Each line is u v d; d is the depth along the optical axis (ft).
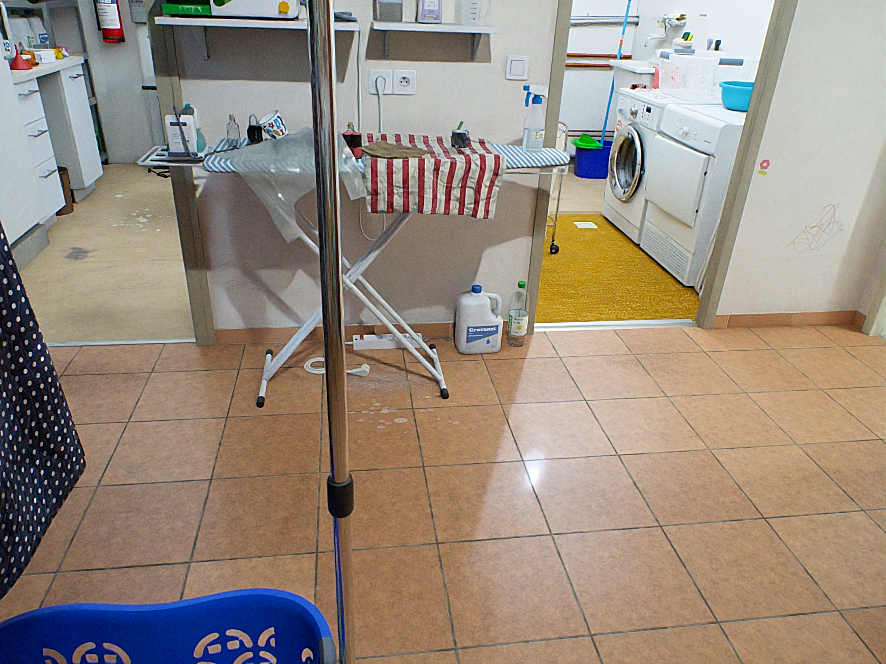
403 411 7.807
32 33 14.633
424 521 6.212
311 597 5.394
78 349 8.799
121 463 6.782
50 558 5.649
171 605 3.752
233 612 3.851
